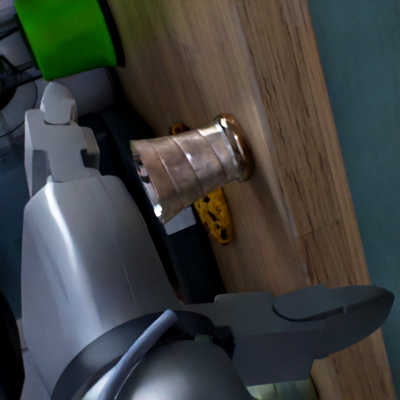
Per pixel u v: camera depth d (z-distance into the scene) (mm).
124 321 223
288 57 351
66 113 309
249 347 252
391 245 432
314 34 352
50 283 239
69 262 232
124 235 242
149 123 776
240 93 379
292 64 353
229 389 204
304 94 361
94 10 722
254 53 345
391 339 459
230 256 615
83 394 224
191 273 700
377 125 399
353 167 405
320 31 369
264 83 352
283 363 262
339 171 383
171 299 236
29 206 262
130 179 758
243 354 253
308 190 381
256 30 341
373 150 404
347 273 408
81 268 229
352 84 386
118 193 258
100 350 213
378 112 397
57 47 730
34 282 257
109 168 823
